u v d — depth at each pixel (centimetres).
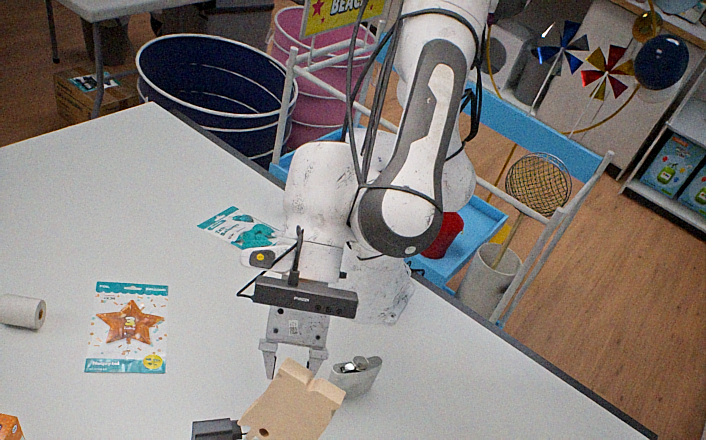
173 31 269.3
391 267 116.1
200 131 154.1
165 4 216.1
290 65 167.3
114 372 100.9
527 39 390.5
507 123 190.8
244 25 265.0
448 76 68.4
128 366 102.4
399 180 66.7
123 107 265.0
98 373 100.2
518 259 185.0
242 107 254.5
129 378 101.2
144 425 96.4
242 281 123.3
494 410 120.0
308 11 159.7
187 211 132.4
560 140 184.7
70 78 258.8
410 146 67.3
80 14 196.2
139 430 95.6
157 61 224.7
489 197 302.7
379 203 66.6
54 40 292.3
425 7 71.0
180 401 101.1
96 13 195.6
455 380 122.3
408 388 117.3
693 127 355.8
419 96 67.5
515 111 187.3
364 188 72.1
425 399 116.7
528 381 128.1
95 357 101.7
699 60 339.1
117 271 115.6
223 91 249.5
